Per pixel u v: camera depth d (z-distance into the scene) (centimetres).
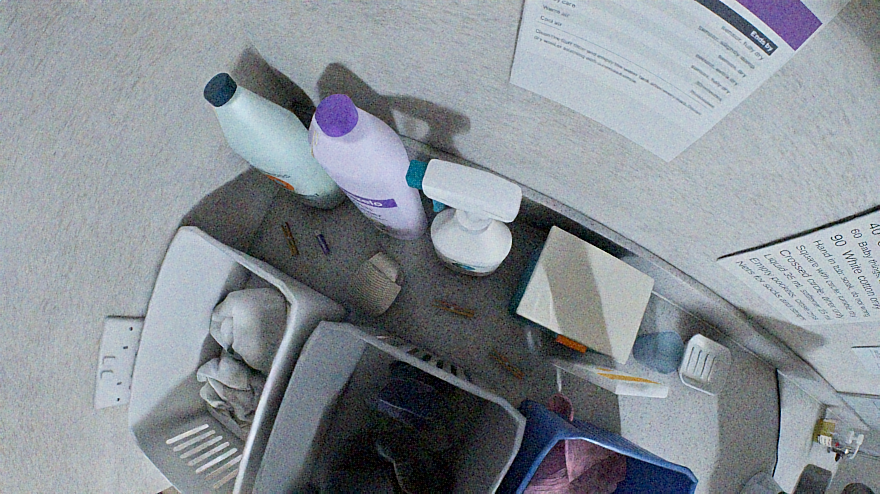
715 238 25.3
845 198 9.4
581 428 31.4
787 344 32.2
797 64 6.7
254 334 36.7
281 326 39.1
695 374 40.6
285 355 28.9
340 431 42.4
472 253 32.4
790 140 10.8
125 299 25.9
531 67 19.4
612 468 37.6
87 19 8.0
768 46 7.3
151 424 30.4
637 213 30.4
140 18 13.3
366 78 29.9
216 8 20.6
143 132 21.0
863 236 9.2
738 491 36.6
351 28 22.4
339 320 42.8
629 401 41.6
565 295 33.6
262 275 28.3
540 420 31.9
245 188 41.4
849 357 19.9
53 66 7.3
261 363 37.0
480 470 29.6
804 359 31.5
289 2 20.2
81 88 11.5
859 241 9.8
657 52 12.7
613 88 17.3
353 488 30.5
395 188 28.2
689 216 25.2
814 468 33.6
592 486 34.9
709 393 38.6
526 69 19.8
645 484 30.7
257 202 45.5
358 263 46.4
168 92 21.6
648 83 15.2
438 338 44.4
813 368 31.2
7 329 8.7
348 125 21.8
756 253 21.8
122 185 21.1
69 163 13.6
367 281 40.2
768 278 23.3
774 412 38.6
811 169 10.8
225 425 42.9
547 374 43.0
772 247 19.3
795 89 8.0
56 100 9.3
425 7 17.7
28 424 10.1
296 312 27.9
